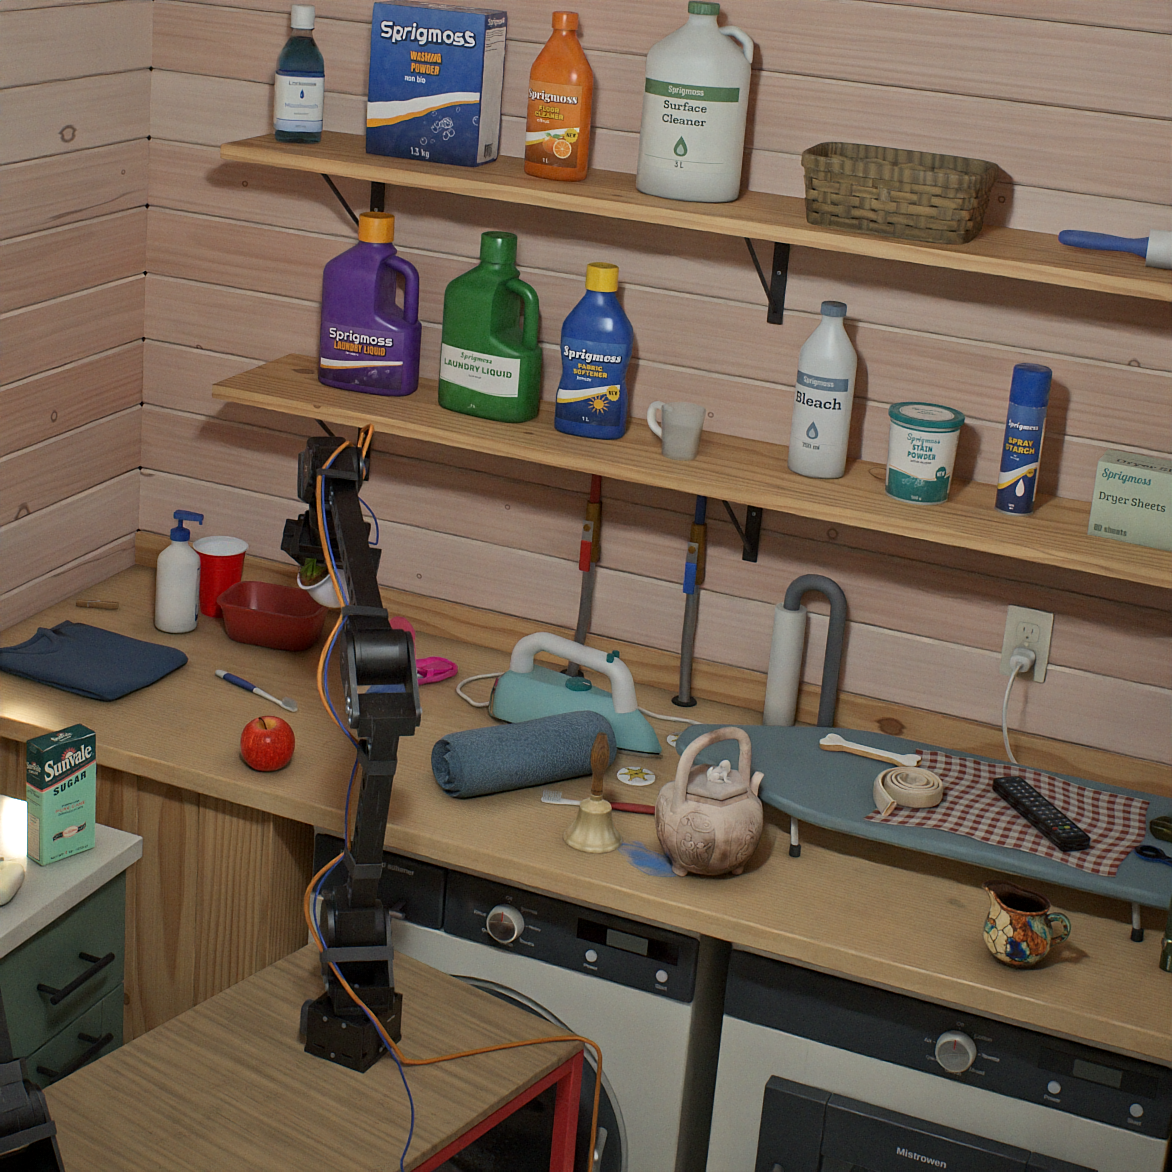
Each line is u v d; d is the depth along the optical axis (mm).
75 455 3653
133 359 3770
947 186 2923
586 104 3194
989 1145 2759
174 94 3659
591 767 2937
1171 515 2948
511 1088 2681
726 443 3322
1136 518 2971
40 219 3447
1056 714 3255
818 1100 2834
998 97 3099
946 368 3212
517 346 3319
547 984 3007
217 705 3308
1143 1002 2642
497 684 3318
